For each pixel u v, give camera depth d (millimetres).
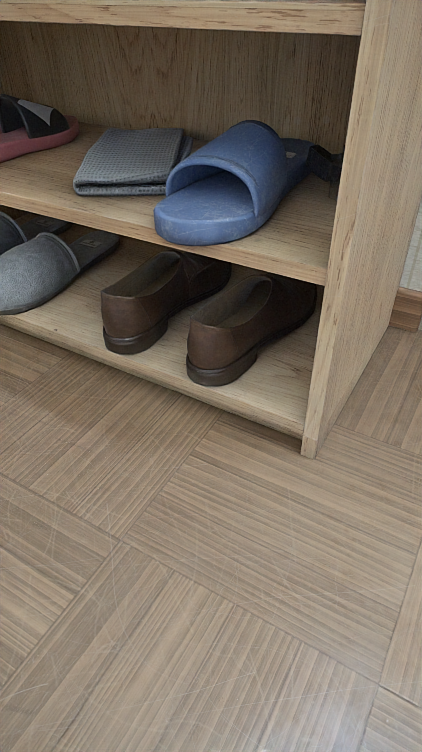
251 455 539
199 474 520
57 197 535
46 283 685
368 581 428
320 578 431
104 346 617
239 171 432
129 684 371
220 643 392
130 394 618
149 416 588
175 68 657
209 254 455
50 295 696
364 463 528
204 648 389
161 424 577
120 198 530
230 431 567
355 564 441
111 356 612
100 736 346
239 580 431
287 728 348
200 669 378
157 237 475
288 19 317
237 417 584
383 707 357
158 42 649
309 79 583
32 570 442
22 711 359
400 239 568
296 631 398
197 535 466
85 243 806
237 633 397
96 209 508
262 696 363
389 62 310
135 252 814
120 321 570
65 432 570
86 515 485
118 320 570
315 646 389
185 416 587
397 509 483
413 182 524
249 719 352
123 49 679
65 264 714
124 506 492
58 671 379
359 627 399
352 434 560
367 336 583
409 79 369
